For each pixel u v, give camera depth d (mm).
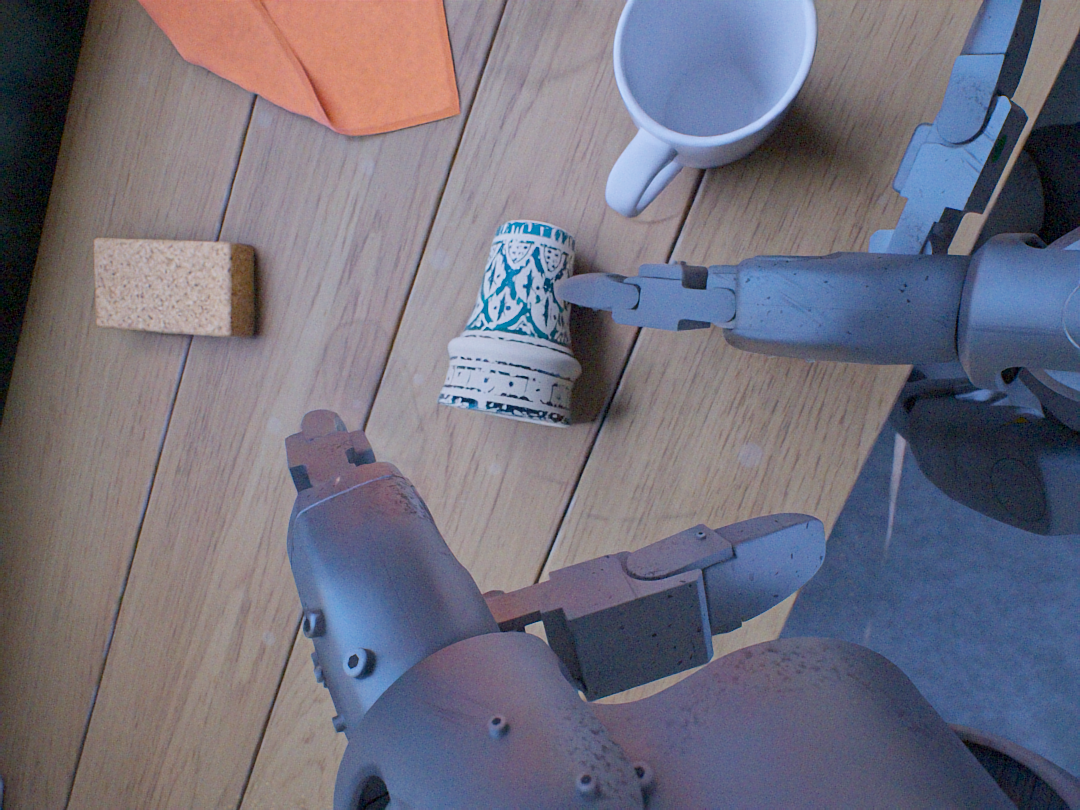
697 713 111
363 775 119
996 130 215
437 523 450
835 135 365
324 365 457
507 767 102
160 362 490
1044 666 1160
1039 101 340
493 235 418
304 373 462
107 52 471
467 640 133
